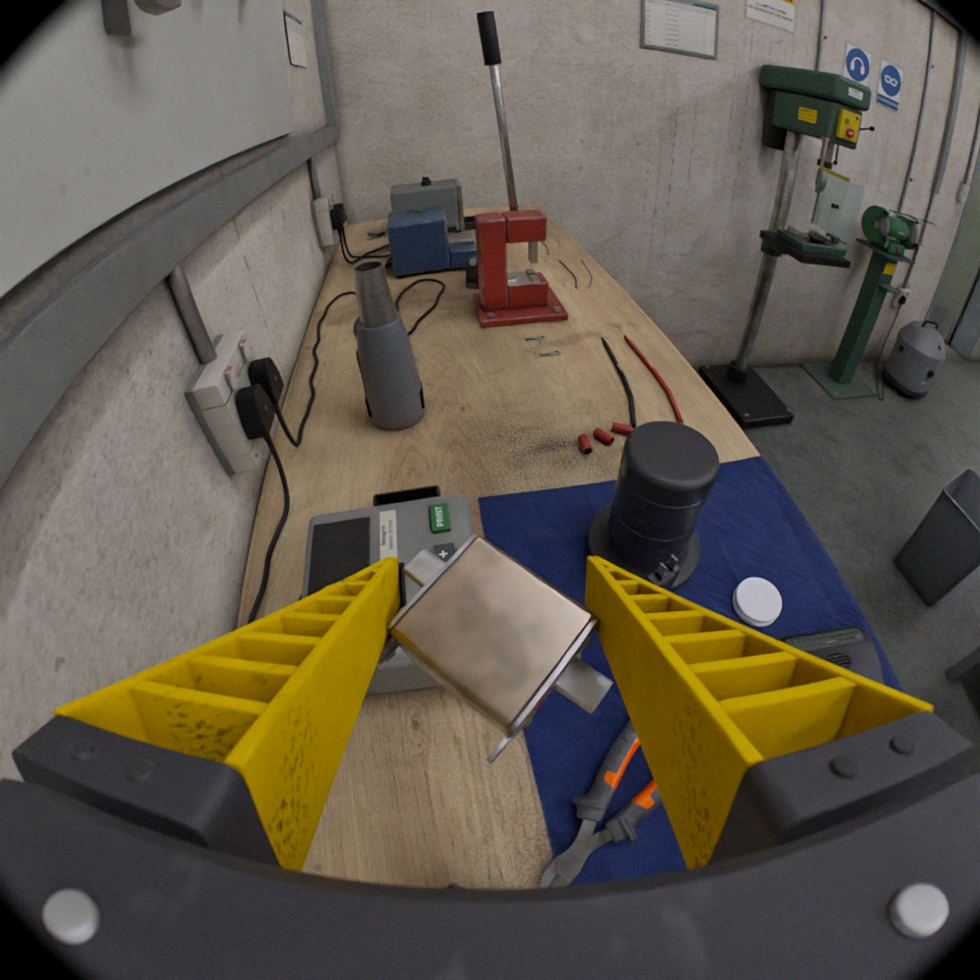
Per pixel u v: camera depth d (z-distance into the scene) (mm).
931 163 1455
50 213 186
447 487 588
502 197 1577
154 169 308
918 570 1322
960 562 1121
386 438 657
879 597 1359
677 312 2068
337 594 127
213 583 434
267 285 694
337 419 693
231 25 401
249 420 474
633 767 353
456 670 131
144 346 346
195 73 343
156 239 316
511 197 779
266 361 510
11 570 175
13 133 128
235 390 468
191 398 424
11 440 165
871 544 1520
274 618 102
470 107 1306
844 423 2027
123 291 274
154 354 363
